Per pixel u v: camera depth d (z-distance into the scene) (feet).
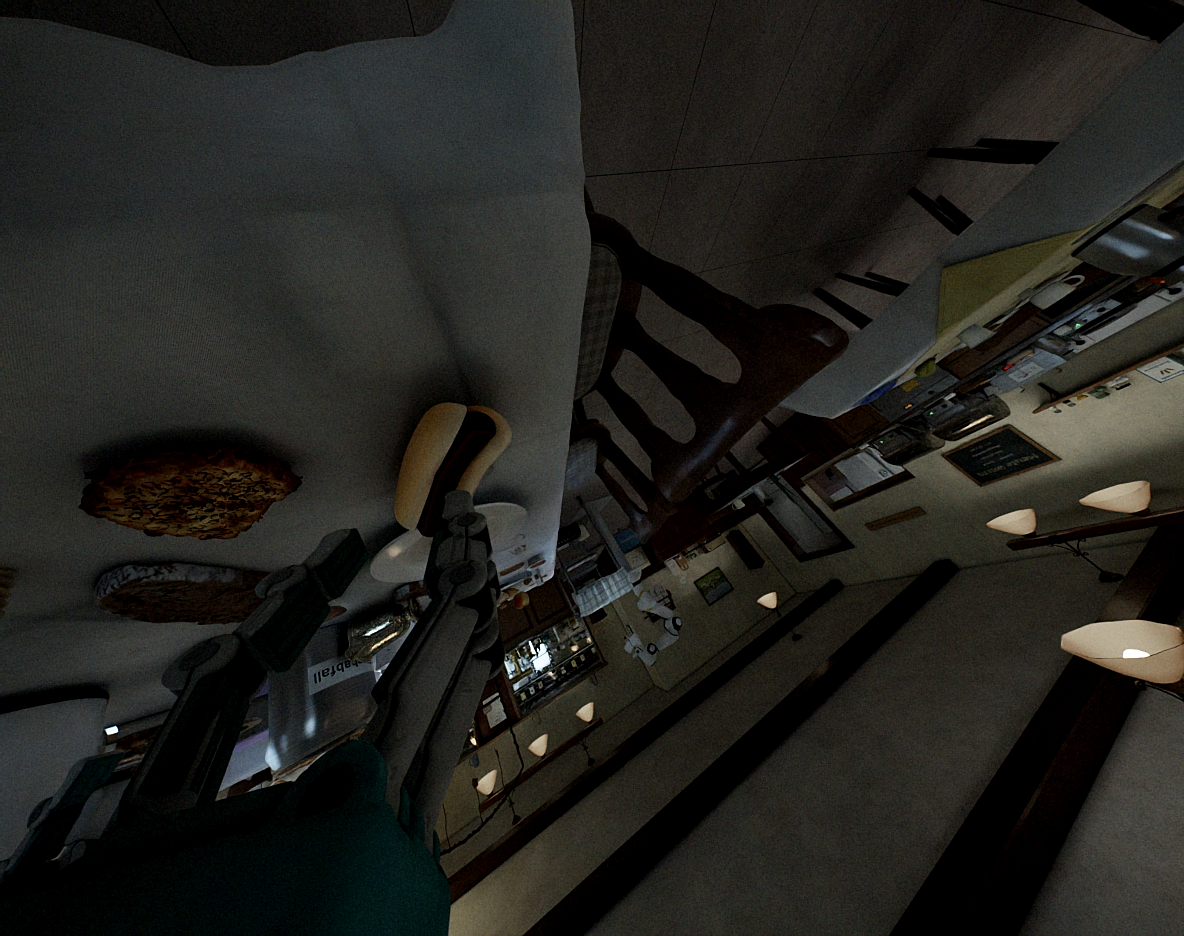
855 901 4.687
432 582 0.306
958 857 4.165
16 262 0.298
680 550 18.311
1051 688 5.980
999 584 9.652
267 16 1.402
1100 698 5.044
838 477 17.439
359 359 0.523
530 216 0.474
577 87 0.581
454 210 0.431
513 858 10.219
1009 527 8.505
